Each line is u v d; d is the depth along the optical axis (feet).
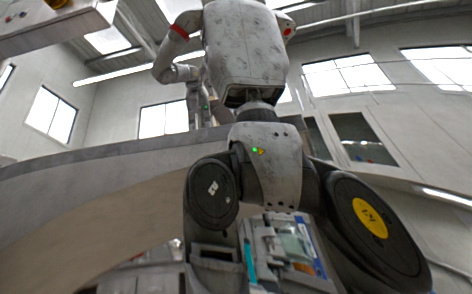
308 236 9.588
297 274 8.432
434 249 9.923
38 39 3.480
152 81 31.207
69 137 28.159
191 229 1.658
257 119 1.845
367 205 1.602
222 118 9.944
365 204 1.602
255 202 1.625
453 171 9.804
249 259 7.395
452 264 9.804
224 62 2.096
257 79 2.006
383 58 25.802
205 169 1.620
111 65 34.049
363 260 1.571
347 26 27.117
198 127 8.561
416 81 24.044
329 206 1.626
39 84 26.190
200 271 1.492
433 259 9.793
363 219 1.571
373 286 1.662
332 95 25.144
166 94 29.255
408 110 10.770
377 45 26.724
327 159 11.282
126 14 27.861
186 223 1.670
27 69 25.454
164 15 27.700
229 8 2.493
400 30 27.010
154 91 30.155
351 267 1.673
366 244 1.531
